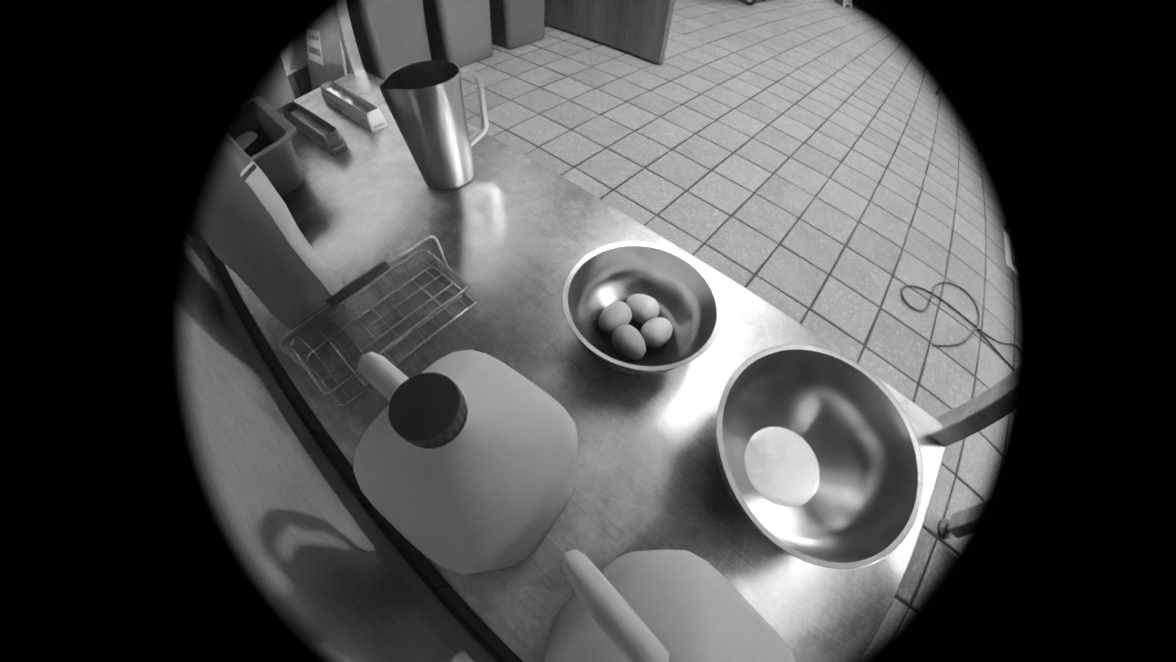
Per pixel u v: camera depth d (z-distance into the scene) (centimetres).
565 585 39.6
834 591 40.0
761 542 43.0
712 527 43.7
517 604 38.2
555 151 116.0
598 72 150.6
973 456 70.3
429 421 19.5
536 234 67.8
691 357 45.9
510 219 69.4
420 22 121.8
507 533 24.0
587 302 56.8
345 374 50.9
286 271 47.2
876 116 155.8
